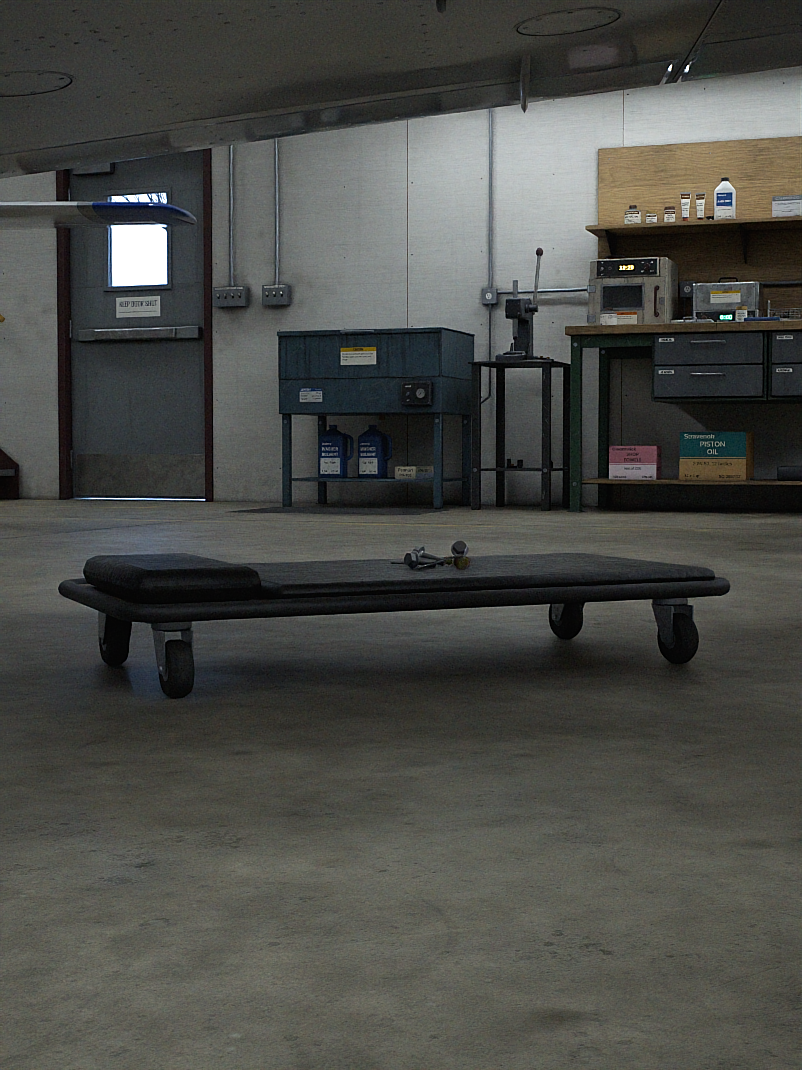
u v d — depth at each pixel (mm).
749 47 2263
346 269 8840
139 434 9418
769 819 1359
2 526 6366
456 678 2191
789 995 921
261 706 1955
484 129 8520
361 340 8130
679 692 2064
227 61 1985
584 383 8409
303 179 8898
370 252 8785
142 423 9407
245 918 1075
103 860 1226
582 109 8329
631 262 7855
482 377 8602
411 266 8707
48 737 1745
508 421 8566
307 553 4752
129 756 1639
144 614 1950
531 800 1435
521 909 1096
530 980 949
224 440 9160
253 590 2064
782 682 2149
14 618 2955
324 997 920
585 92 2514
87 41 1814
